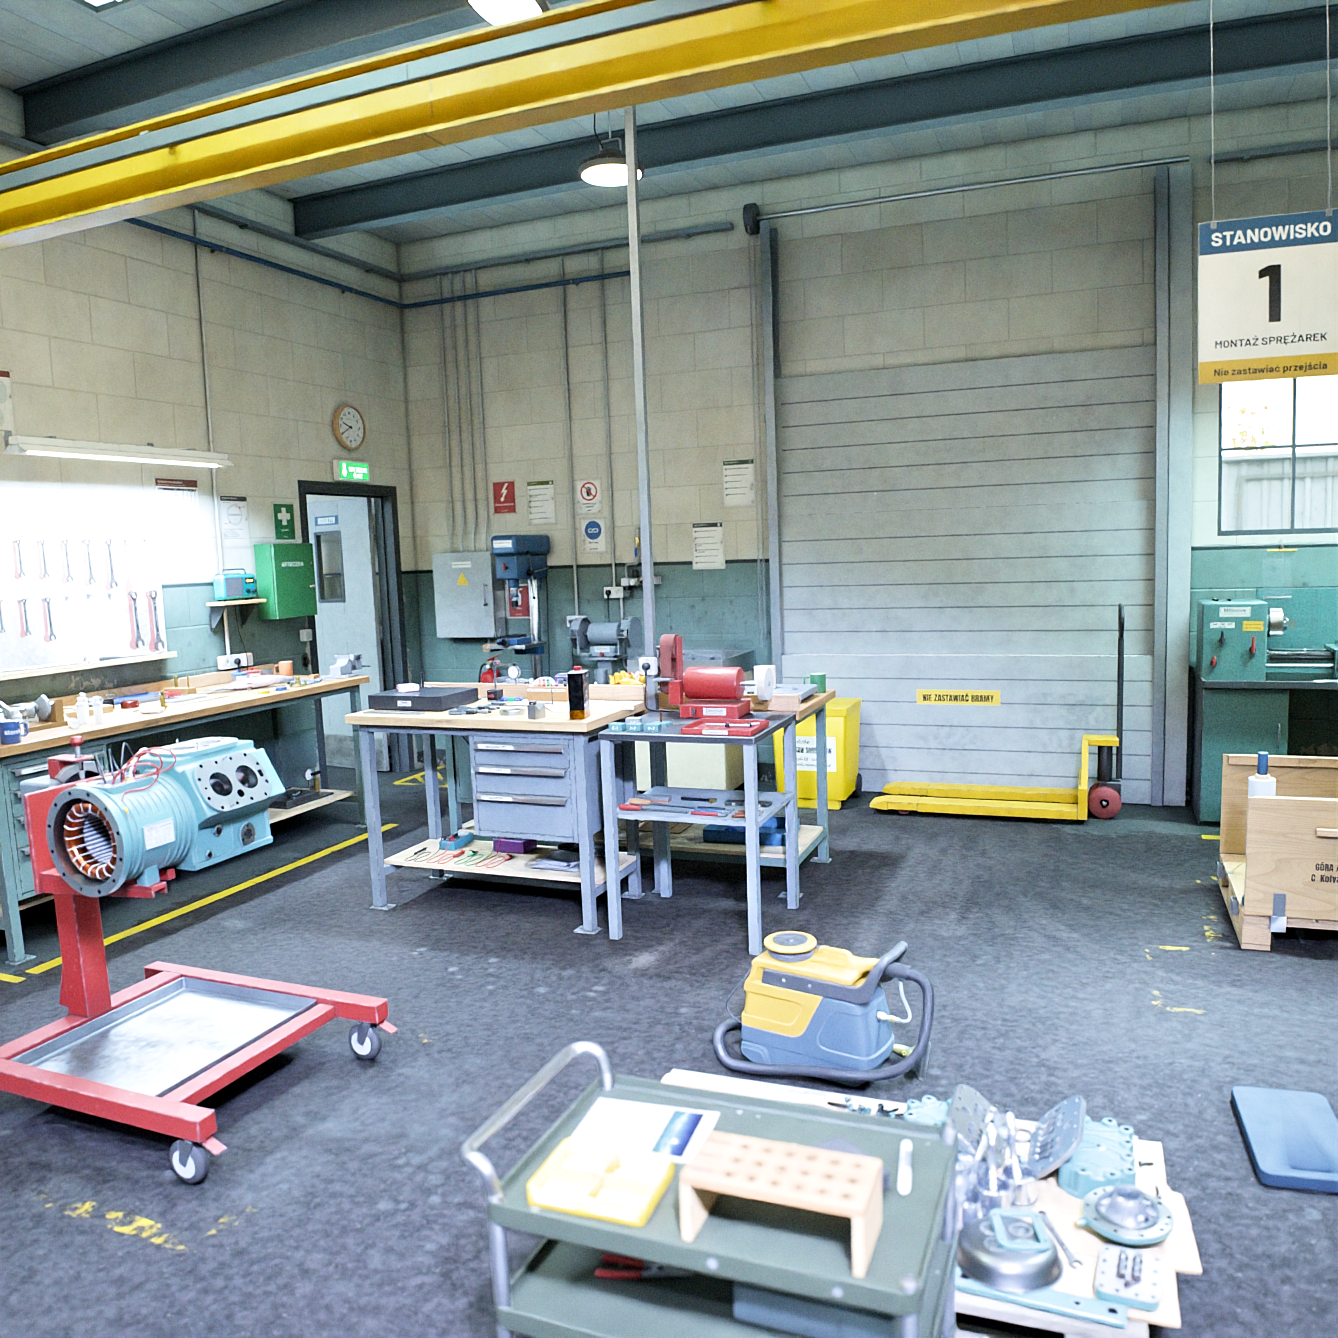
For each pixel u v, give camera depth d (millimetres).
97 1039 3150
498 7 3243
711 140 5585
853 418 6537
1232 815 4602
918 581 6467
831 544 6636
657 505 7143
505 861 4754
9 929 4168
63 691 5159
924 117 5178
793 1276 1463
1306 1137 2590
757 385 6786
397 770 7881
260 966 4107
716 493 6979
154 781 2804
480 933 4408
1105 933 4132
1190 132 5700
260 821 3147
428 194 6249
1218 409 5832
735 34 2132
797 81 5172
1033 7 1889
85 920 3178
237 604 6244
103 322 5333
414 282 7617
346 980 3946
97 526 5311
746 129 5509
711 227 6693
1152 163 5703
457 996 3773
